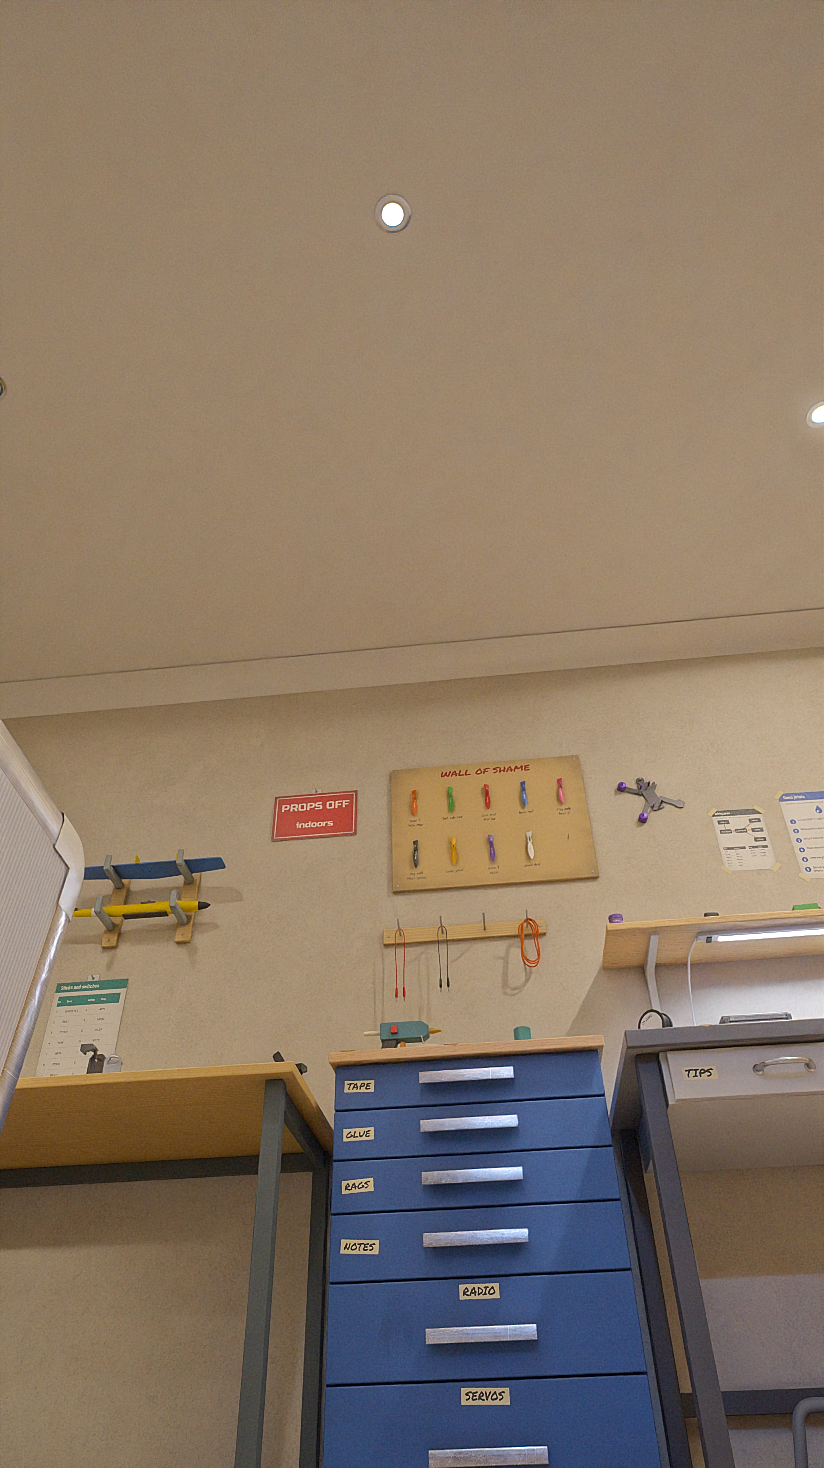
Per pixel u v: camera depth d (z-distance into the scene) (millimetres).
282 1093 1805
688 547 2920
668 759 2912
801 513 2829
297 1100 1920
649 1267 1985
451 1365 1649
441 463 2659
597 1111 1900
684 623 3168
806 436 2620
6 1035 346
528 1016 2428
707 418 2568
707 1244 2054
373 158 2047
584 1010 2422
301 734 3136
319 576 2974
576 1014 2418
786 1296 1977
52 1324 2085
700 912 2567
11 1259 2180
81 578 2956
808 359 2440
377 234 2171
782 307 2331
